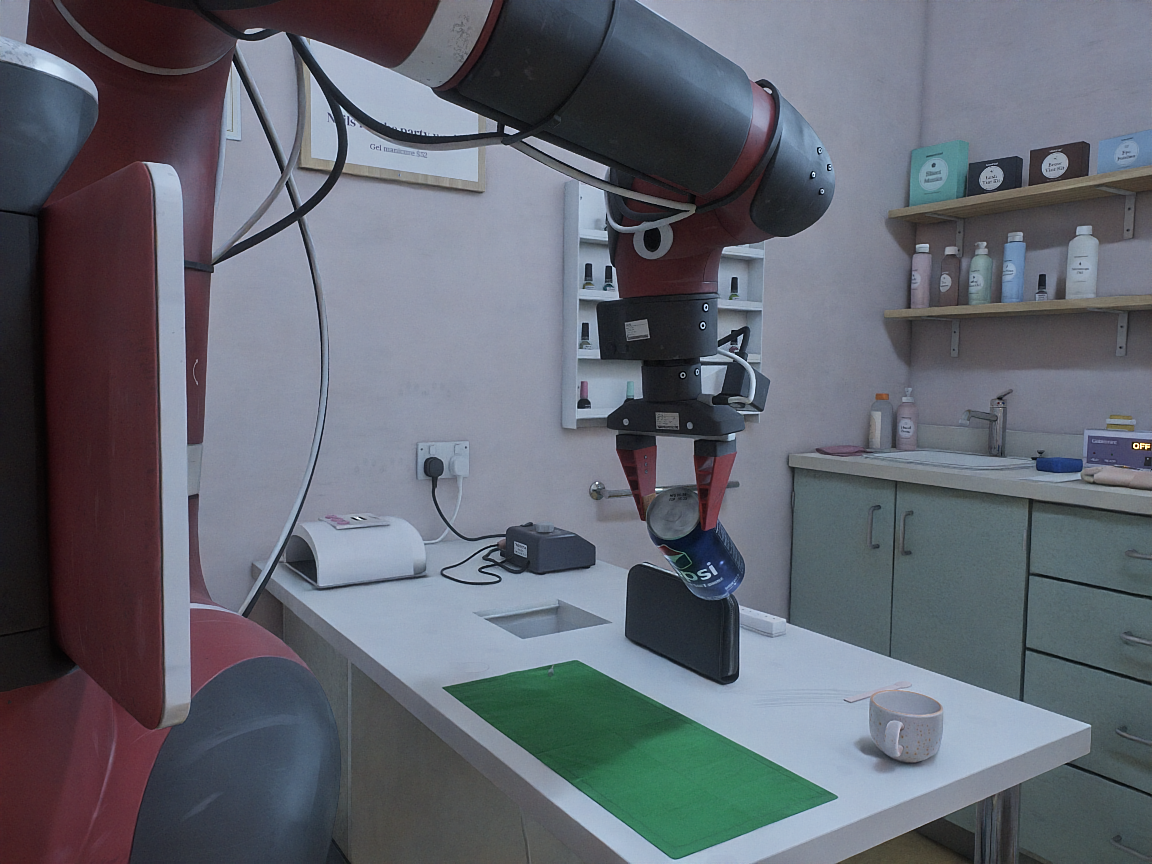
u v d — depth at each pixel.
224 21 0.417
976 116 2.431
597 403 2.001
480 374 1.838
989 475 1.919
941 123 2.520
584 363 1.974
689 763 0.803
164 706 0.247
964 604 1.955
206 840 0.325
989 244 2.408
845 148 2.405
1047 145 2.271
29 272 0.295
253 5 0.395
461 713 0.914
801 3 2.277
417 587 1.431
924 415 2.589
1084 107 2.193
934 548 2.014
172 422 0.243
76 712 0.316
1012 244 2.240
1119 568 1.684
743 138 0.536
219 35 0.445
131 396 0.243
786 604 2.397
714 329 0.724
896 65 2.497
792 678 1.032
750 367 0.742
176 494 0.245
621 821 0.701
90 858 0.317
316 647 1.453
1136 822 1.674
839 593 2.246
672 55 0.492
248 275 1.571
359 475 1.708
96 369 0.258
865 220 2.470
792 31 2.266
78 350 0.270
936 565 2.011
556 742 0.844
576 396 1.903
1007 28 2.352
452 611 1.294
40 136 0.295
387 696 1.344
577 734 0.863
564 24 0.446
